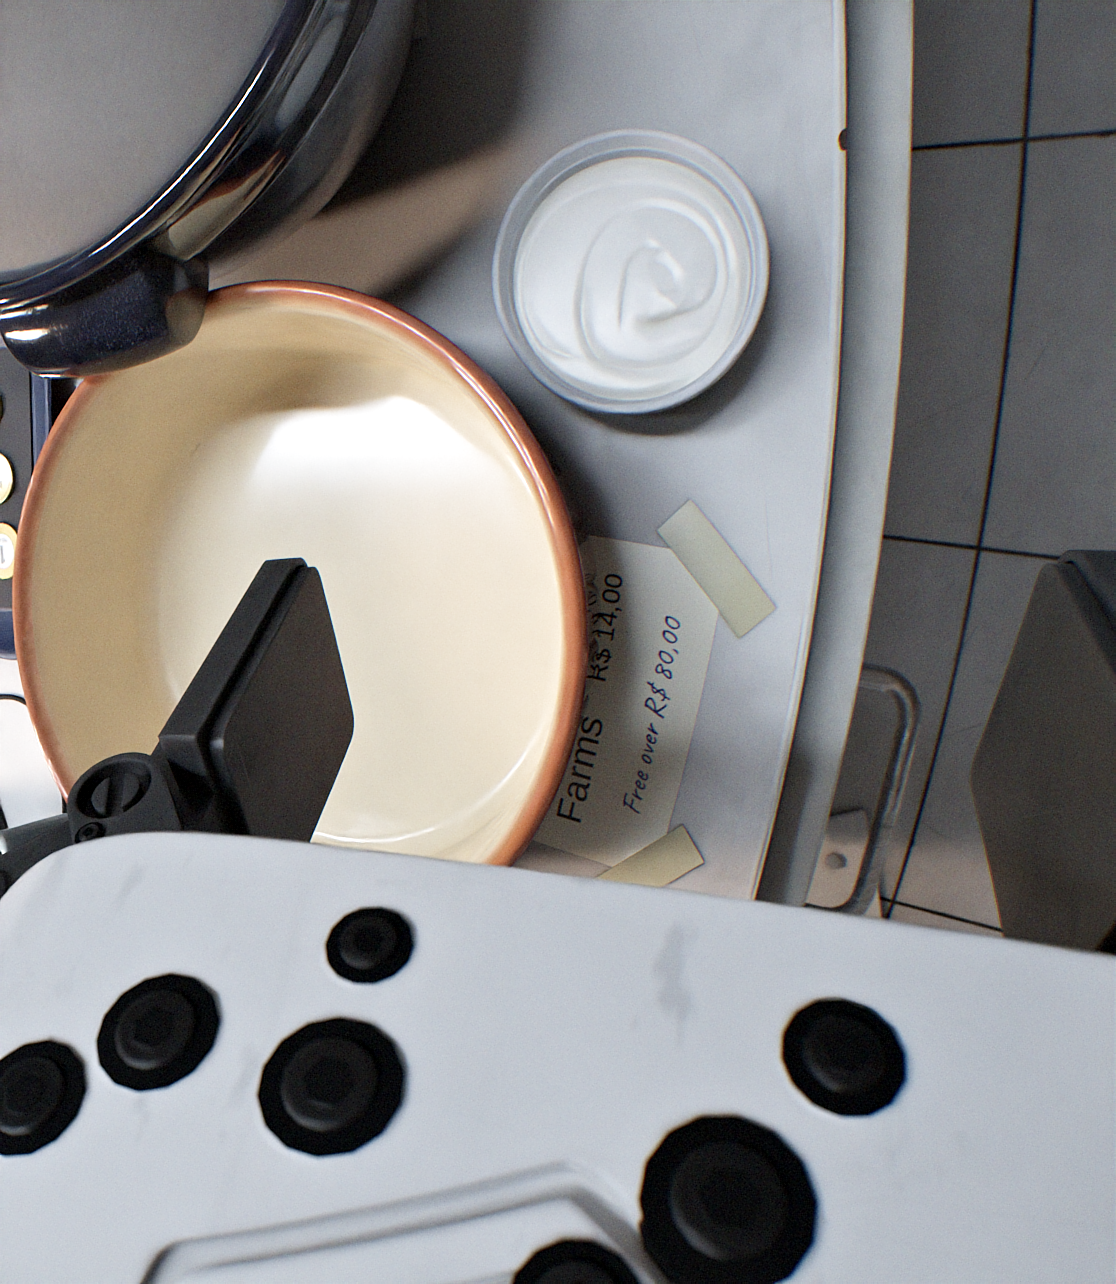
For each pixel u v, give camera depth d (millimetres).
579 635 160
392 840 284
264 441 275
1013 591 508
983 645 543
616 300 161
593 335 170
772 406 156
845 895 710
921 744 617
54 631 307
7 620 407
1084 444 422
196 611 322
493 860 192
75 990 56
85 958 57
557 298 173
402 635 260
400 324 166
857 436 152
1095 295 378
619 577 204
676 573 190
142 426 271
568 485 199
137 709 334
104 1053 51
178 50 142
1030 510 476
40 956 60
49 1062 52
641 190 146
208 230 176
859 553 161
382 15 139
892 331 136
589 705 222
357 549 262
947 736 593
